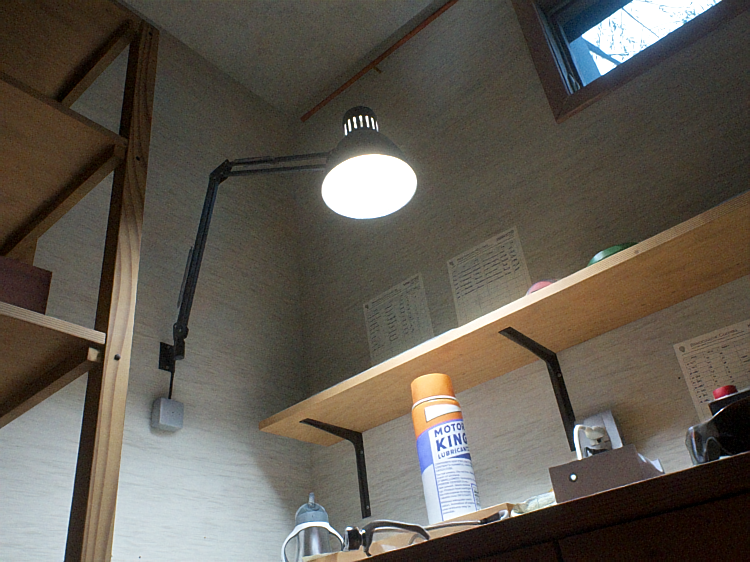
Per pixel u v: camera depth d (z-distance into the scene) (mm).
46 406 1150
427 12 1924
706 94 1253
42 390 850
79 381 1219
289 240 1931
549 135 1467
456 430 1036
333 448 1568
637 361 1162
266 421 1423
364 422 1468
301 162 2087
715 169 1190
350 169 1234
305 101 2189
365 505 1442
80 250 1345
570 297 1083
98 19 1137
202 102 1891
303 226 1960
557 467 526
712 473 433
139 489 1219
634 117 1339
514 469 1244
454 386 1351
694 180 1209
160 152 1660
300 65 2063
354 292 1711
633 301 1122
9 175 1016
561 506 490
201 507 1306
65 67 1211
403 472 1410
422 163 1711
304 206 1993
